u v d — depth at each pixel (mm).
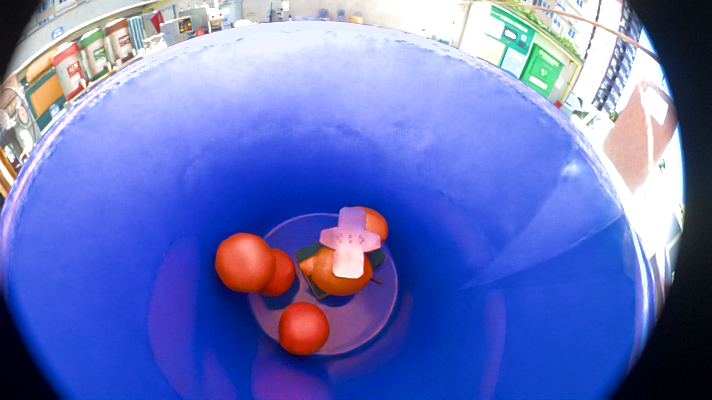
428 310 148
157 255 92
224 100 141
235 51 122
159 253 95
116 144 67
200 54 104
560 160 63
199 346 74
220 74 126
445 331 101
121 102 65
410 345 121
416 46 129
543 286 51
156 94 89
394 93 165
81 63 423
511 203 98
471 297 103
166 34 1133
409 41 129
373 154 221
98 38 453
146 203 93
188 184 137
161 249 99
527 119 84
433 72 134
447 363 68
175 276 103
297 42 140
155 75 82
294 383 91
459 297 117
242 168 195
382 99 174
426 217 199
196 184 147
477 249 122
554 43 1832
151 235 92
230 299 176
